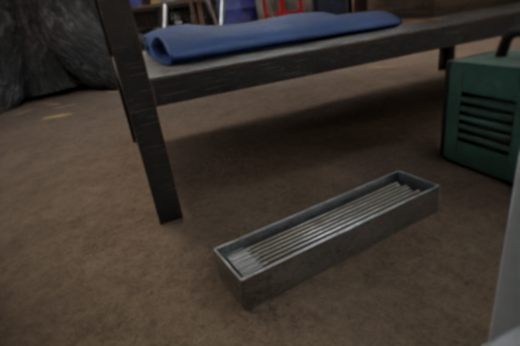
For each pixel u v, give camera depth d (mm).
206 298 466
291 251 481
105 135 1203
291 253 483
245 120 1165
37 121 1517
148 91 563
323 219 539
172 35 695
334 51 663
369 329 394
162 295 481
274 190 710
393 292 437
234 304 451
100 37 1984
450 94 679
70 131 1305
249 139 996
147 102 568
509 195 596
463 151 686
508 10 841
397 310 412
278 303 443
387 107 1108
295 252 476
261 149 917
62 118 1511
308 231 519
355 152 829
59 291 513
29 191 853
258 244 502
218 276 501
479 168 664
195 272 515
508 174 615
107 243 610
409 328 389
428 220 560
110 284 514
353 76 1569
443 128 714
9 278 555
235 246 496
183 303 463
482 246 492
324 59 661
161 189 623
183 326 429
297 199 667
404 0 989
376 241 523
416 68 1563
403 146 827
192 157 925
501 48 629
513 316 162
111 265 554
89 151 1070
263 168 810
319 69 664
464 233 521
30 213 747
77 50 1945
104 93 1934
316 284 465
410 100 1146
